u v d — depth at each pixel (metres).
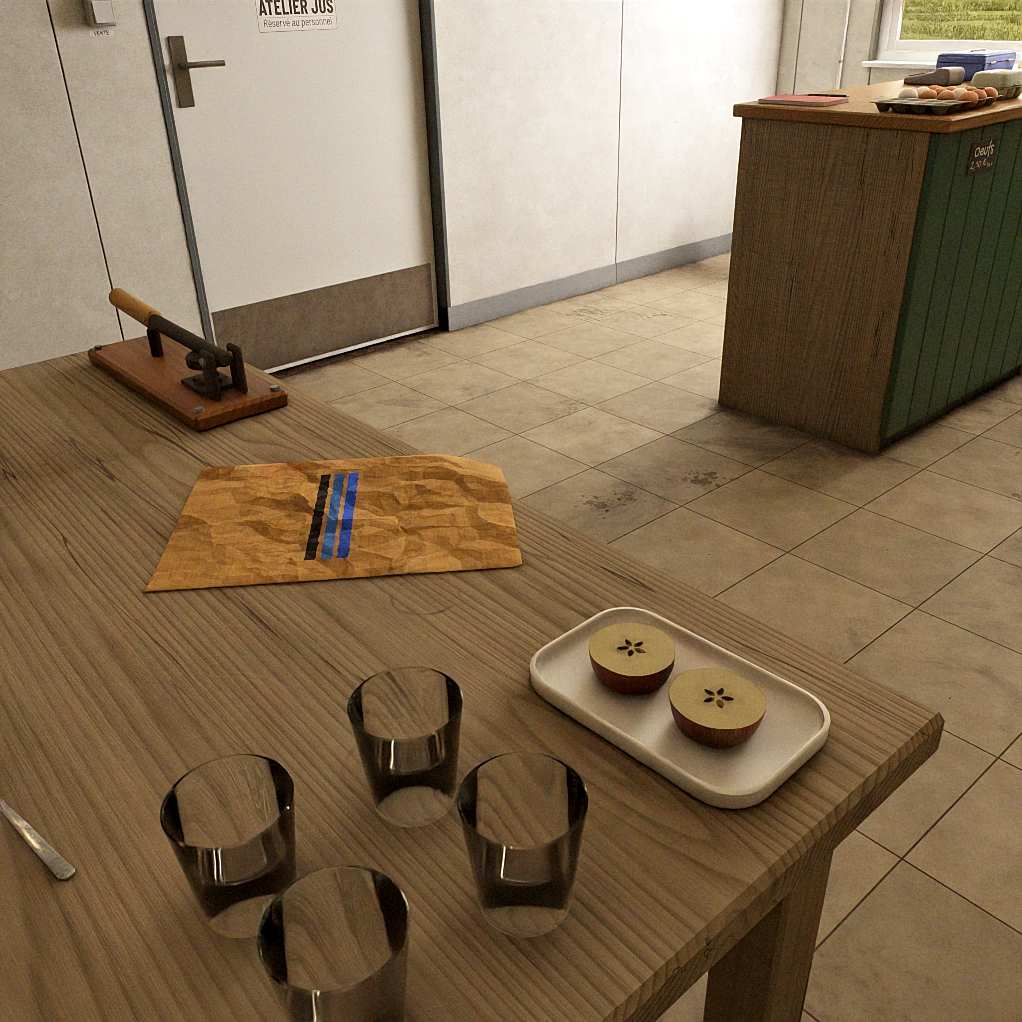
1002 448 2.792
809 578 2.205
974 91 2.455
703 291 4.335
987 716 1.774
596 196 4.207
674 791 0.577
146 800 0.582
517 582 0.788
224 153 3.105
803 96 2.746
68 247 2.838
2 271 2.743
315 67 3.209
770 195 2.748
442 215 3.691
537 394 3.268
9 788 0.594
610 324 3.938
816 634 2.013
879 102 2.445
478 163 3.724
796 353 2.858
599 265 4.370
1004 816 1.561
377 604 0.765
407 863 0.535
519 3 3.595
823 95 2.814
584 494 2.605
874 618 2.059
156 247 3.010
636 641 0.665
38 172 2.717
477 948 0.486
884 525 2.412
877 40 4.352
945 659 1.927
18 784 0.597
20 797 0.587
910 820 1.558
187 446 1.049
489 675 0.681
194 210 3.104
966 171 2.497
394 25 3.347
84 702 0.666
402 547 0.841
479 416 3.110
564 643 0.695
